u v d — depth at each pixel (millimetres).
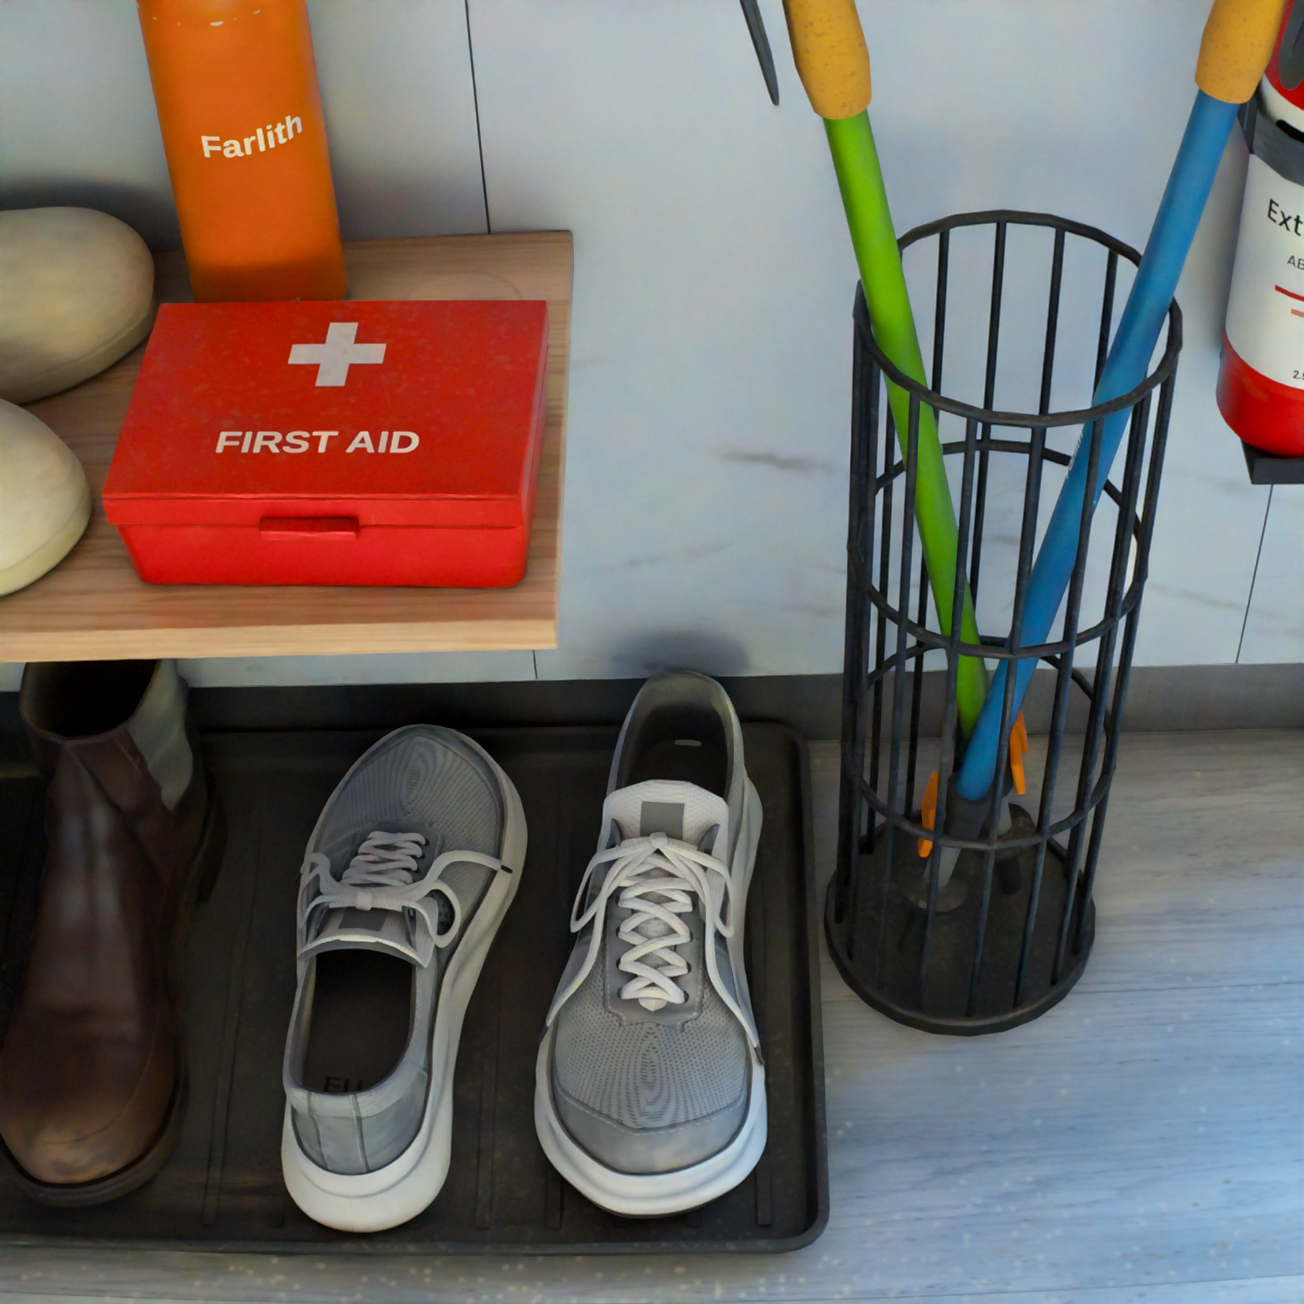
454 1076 1263
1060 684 1079
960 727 1303
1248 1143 1223
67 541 993
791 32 878
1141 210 1122
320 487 940
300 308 1014
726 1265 1192
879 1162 1228
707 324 1181
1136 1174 1215
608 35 1052
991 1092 1253
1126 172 1105
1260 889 1333
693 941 1226
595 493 1269
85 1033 1226
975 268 1152
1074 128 1087
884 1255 1191
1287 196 1015
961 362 1198
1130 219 1126
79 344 1059
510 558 961
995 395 1214
